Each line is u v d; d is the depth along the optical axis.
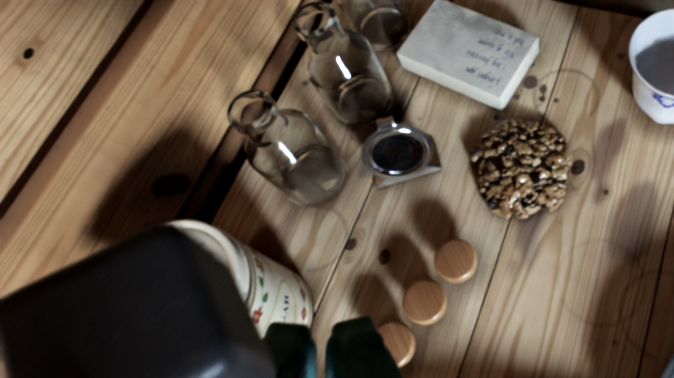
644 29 0.457
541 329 0.436
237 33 0.499
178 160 0.469
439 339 0.439
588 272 0.451
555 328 0.435
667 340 0.425
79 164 0.385
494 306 0.446
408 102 0.536
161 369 0.067
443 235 0.475
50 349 0.067
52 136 0.375
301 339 0.193
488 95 0.506
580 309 0.440
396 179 0.494
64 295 0.070
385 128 0.454
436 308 0.423
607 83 0.524
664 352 0.421
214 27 0.471
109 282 0.071
